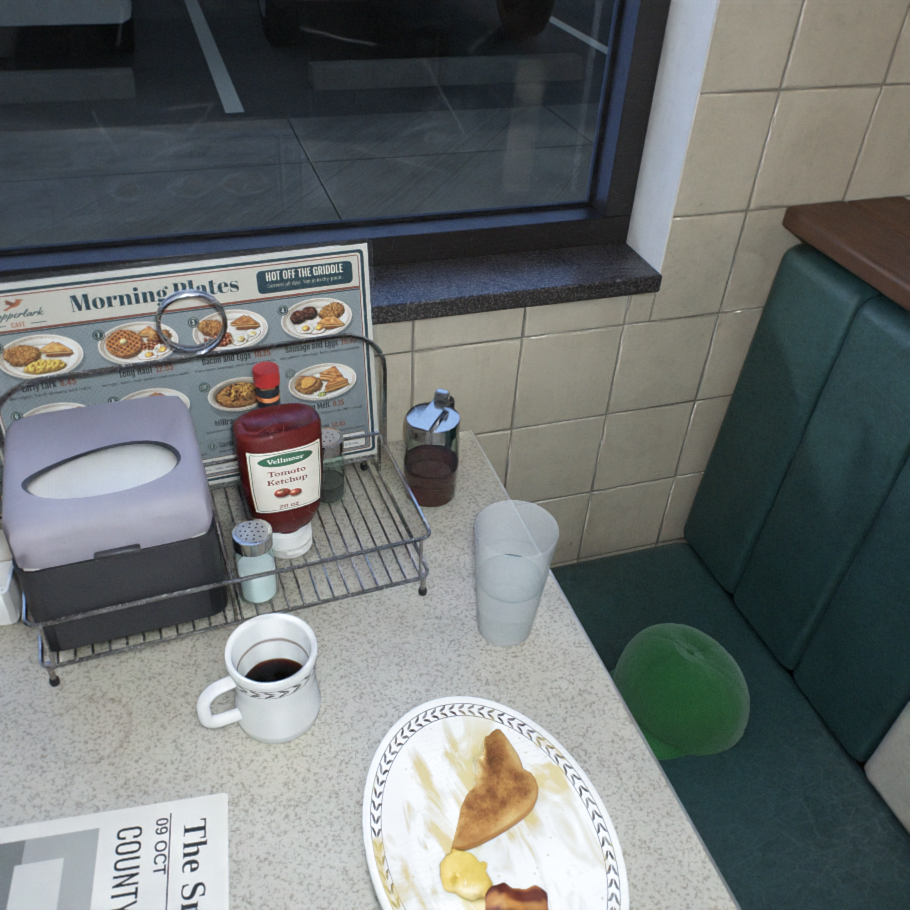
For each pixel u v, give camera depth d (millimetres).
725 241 1175
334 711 837
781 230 1193
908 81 1108
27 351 882
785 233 1199
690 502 1497
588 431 1316
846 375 1074
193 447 828
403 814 743
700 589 1387
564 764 778
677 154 1084
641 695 1137
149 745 799
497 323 1143
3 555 962
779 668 1270
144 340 919
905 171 1196
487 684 870
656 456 1398
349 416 1049
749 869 1028
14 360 881
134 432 839
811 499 1157
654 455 1395
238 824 743
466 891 683
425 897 689
